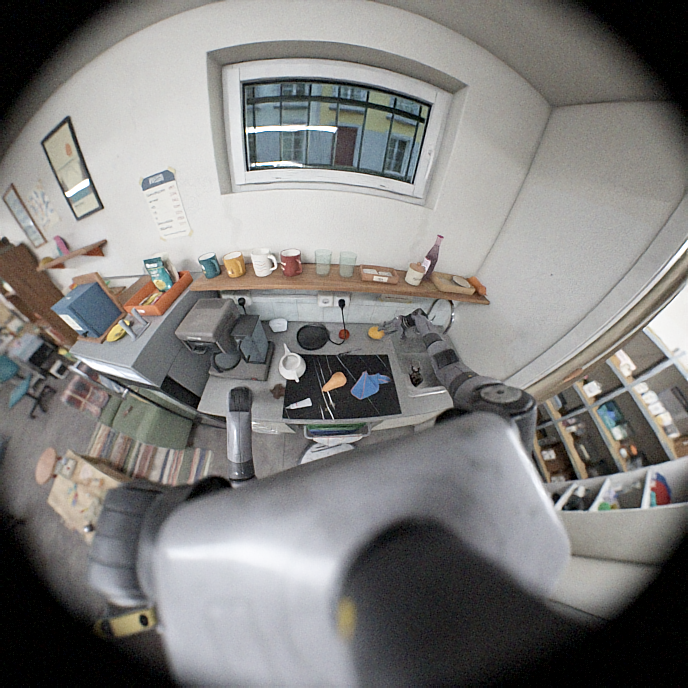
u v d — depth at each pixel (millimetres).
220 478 116
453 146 375
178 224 488
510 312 603
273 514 51
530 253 471
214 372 647
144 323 376
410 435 104
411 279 677
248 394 391
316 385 736
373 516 55
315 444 1035
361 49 162
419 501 59
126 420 640
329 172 515
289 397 678
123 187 287
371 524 52
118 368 289
